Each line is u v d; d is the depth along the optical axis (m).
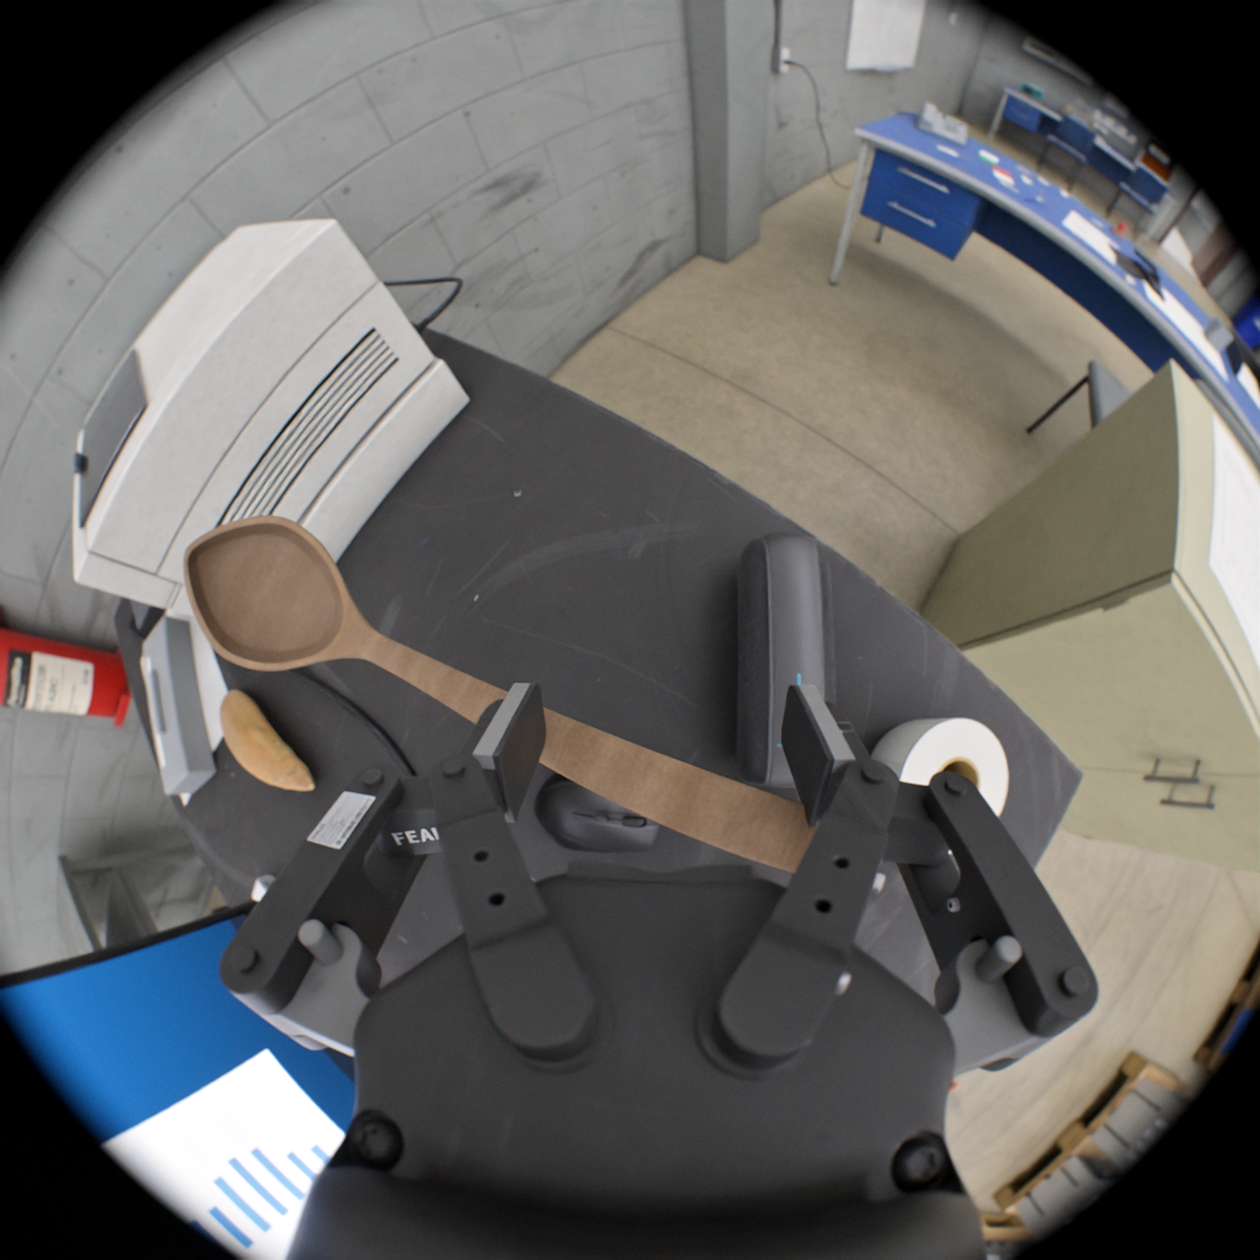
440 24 0.260
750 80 0.683
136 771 0.801
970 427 1.217
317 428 0.314
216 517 0.274
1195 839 0.374
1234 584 0.223
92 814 0.657
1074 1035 0.717
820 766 0.094
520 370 0.442
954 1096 0.780
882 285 1.377
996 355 1.254
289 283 0.202
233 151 0.254
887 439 1.248
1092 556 0.435
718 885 0.063
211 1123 0.081
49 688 0.396
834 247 1.449
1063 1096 0.625
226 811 0.398
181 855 0.941
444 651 0.390
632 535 0.386
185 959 0.162
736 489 0.382
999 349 1.257
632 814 0.318
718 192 1.144
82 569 0.173
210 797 0.405
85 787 0.621
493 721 0.108
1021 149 1.673
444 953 0.052
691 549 0.377
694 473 0.390
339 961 0.052
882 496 1.217
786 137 1.174
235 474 0.269
